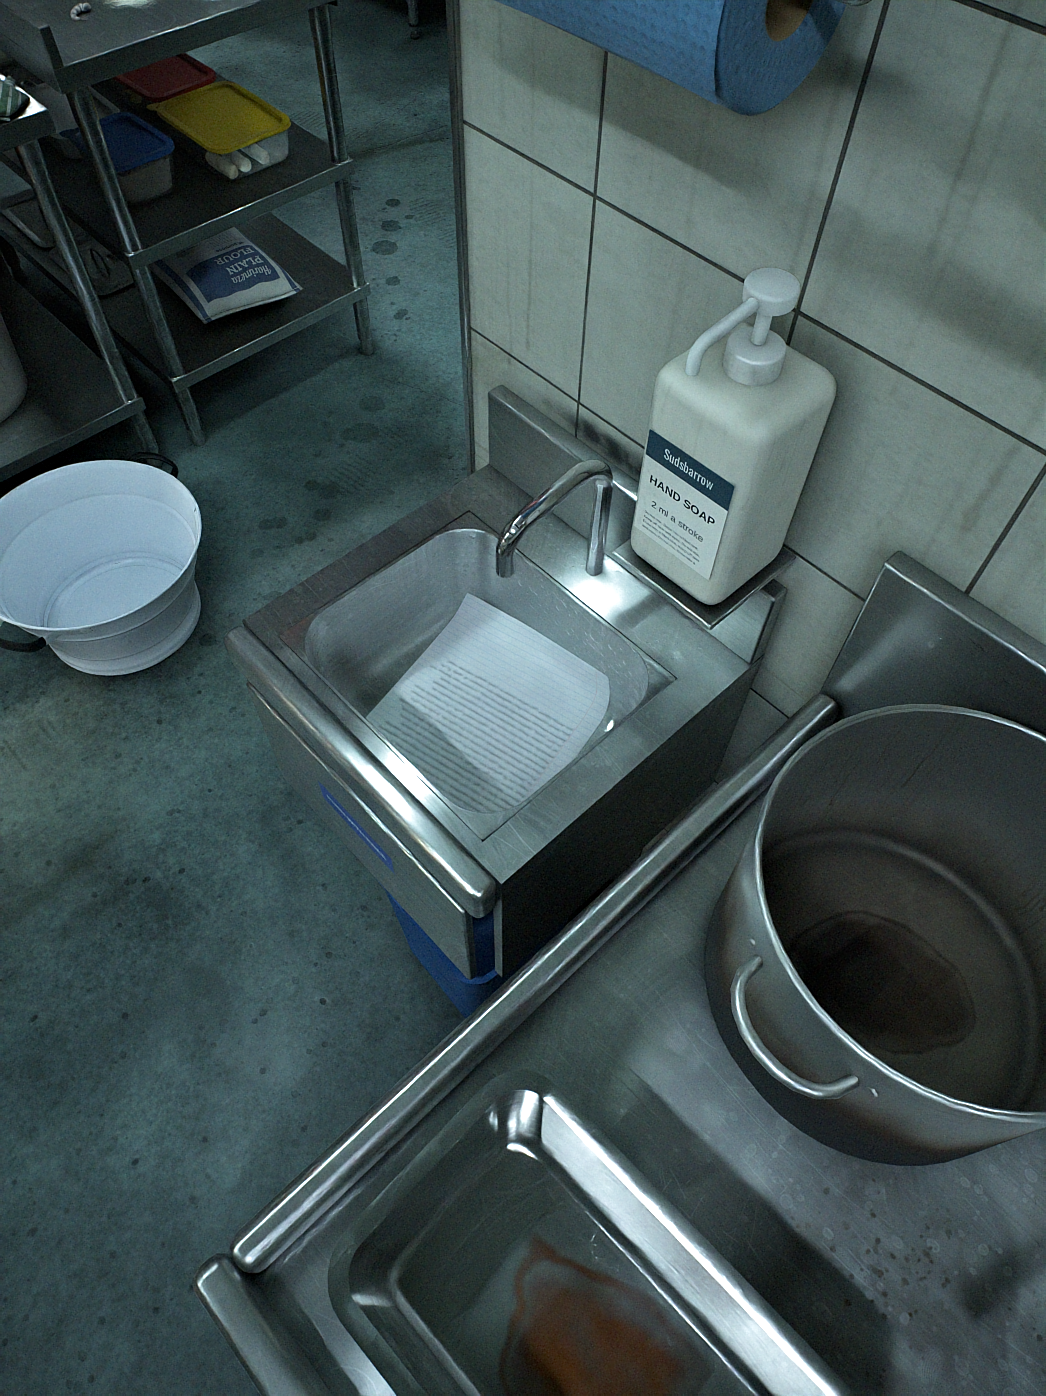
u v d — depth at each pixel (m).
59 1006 1.570
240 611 2.032
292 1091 1.504
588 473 0.834
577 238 0.787
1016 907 0.742
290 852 1.729
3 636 1.984
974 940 0.757
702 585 0.751
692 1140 0.676
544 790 0.839
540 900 0.915
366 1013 1.573
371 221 2.860
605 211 0.747
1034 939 0.730
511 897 0.837
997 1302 0.625
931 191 0.552
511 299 0.898
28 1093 1.495
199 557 2.114
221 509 2.195
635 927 0.761
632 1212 0.591
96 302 1.901
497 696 1.046
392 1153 0.667
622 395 0.860
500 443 1.019
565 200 0.772
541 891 0.896
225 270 2.212
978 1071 0.702
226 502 2.208
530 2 0.520
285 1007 1.576
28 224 2.463
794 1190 0.659
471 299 0.945
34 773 1.808
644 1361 0.601
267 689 0.900
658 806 1.016
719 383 0.640
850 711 0.845
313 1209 0.620
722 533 0.698
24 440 2.021
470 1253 0.634
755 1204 0.654
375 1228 0.555
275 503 2.209
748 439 0.625
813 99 0.572
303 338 2.546
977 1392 0.599
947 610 0.696
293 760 1.017
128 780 1.803
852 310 0.636
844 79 0.552
